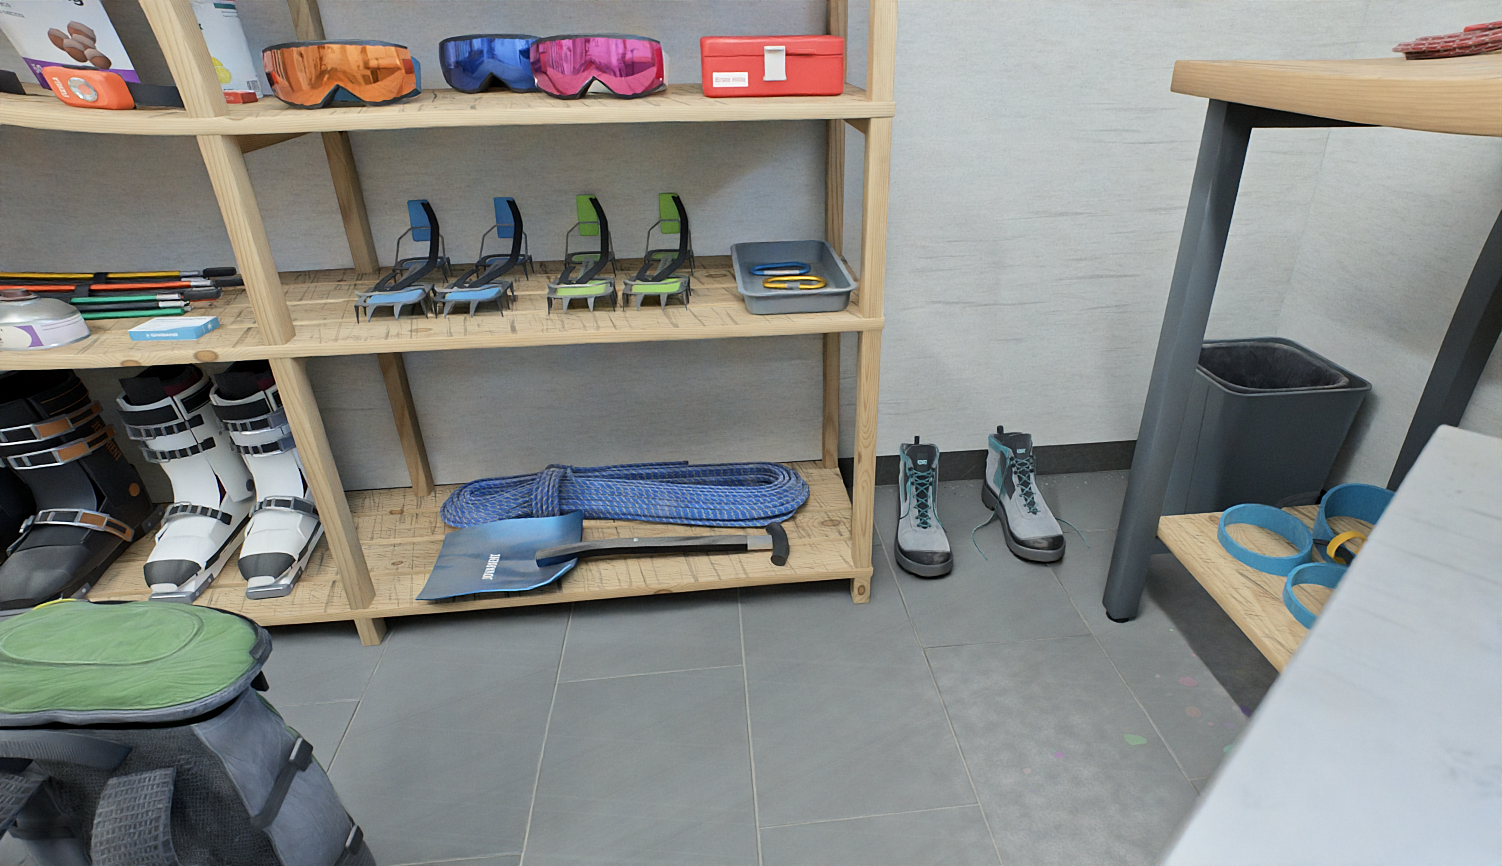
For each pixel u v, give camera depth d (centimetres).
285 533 139.1
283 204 140.8
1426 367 138.9
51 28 117.3
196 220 140.2
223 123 98.3
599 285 126.5
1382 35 144.2
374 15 129.3
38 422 130.2
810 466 174.9
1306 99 81.5
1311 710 21.9
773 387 168.2
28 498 144.1
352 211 138.6
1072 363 173.9
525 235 140.5
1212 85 96.5
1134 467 129.7
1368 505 132.6
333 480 124.3
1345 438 158.4
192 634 70.7
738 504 152.5
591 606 146.3
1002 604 145.8
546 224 147.7
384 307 126.1
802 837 104.8
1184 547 128.0
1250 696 125.7
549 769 114.6
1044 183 155.0
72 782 71.7
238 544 148.6
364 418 160.9
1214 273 112.0
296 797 78.6
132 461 159.3
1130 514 131.9
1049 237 160.1
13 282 132.7
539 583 137.2
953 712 123.3
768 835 105.1
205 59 97.3
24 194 136.1
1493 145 126.4
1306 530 124.1
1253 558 122.5
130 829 67.4
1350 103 76.1
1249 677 129.3
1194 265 111.1
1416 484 32.4
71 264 141.4
